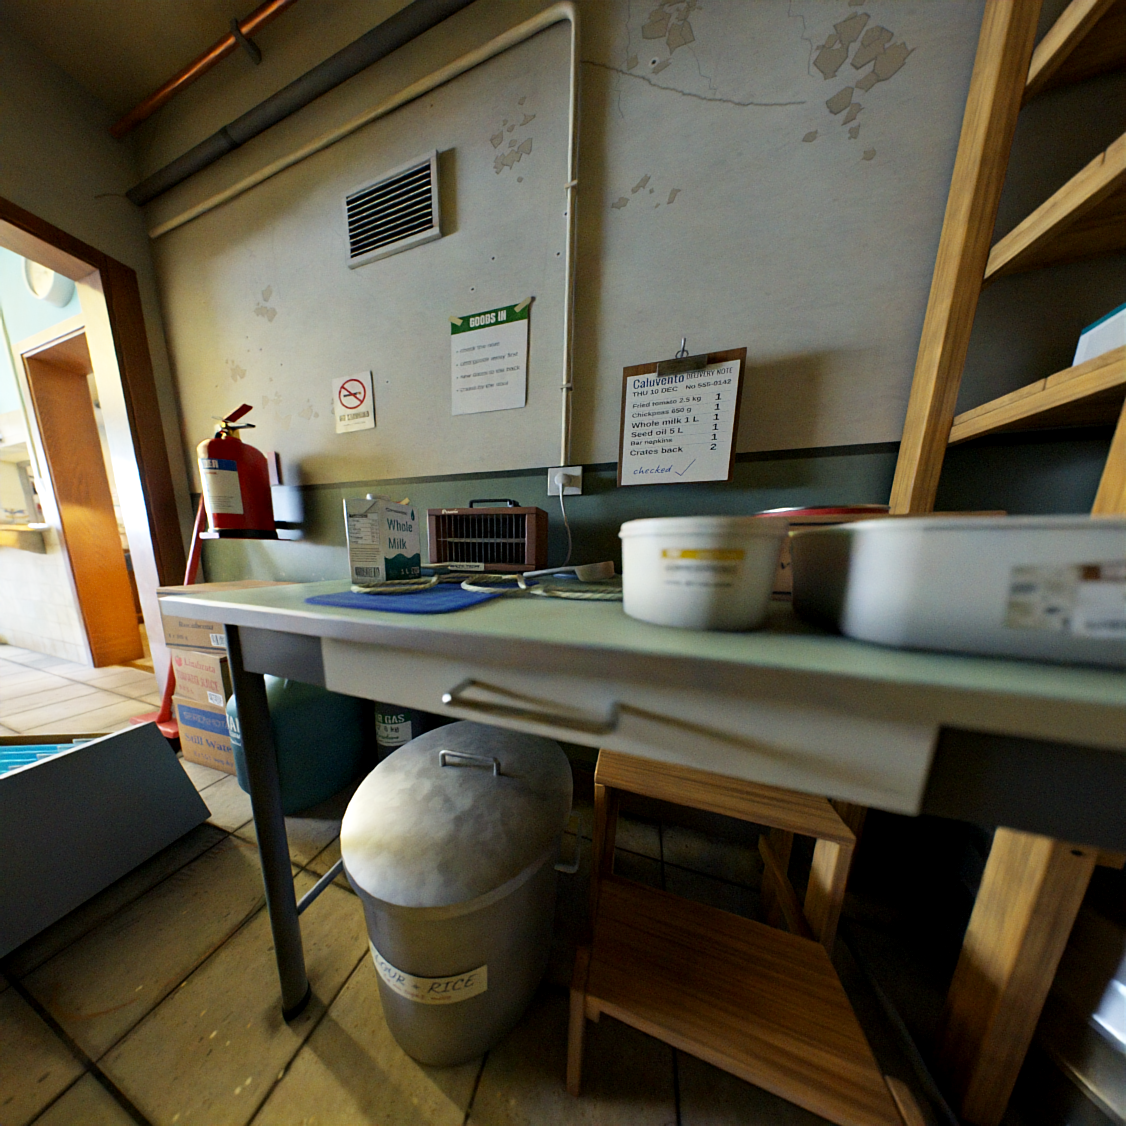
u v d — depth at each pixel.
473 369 0.723
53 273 1.122
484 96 0.631
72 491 1.488
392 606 0.264
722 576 0.196
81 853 0.555
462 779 0.459
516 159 0.629
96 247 0.914
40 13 0.758
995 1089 0.339
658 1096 0.366
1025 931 0.310
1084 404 0.381
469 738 0.565
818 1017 0.322
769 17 0.487
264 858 0.381
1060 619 0.146
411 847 0.363
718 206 0.541
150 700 1.276
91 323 0.970
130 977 0.461
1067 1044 0.329
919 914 0.555
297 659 0.308
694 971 0.356
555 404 0.679
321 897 0.569
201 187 0.902
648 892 0.438
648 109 0.551
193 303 0.983
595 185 0.594
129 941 0.503
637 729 0.201
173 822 0.661
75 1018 0.420
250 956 0.486
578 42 0.556
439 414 0.770
